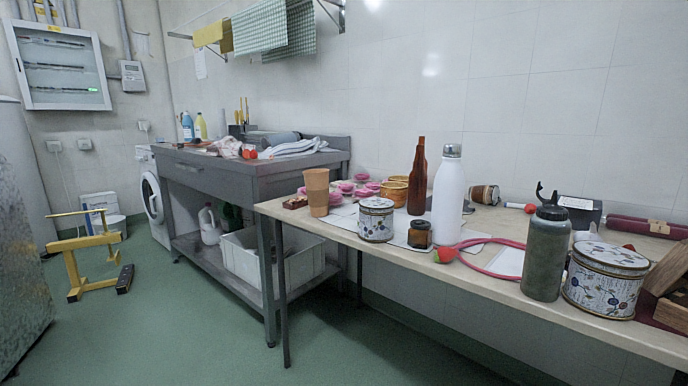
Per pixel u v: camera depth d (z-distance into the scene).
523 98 0.998
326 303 1.704
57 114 2.437
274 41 1.392
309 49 1.490
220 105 2.404
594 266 0.468
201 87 2.568
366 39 1.364
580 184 0.940
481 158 1.126
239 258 1.569
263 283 1.294
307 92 1.694
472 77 1.092
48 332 1.492
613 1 0.814
